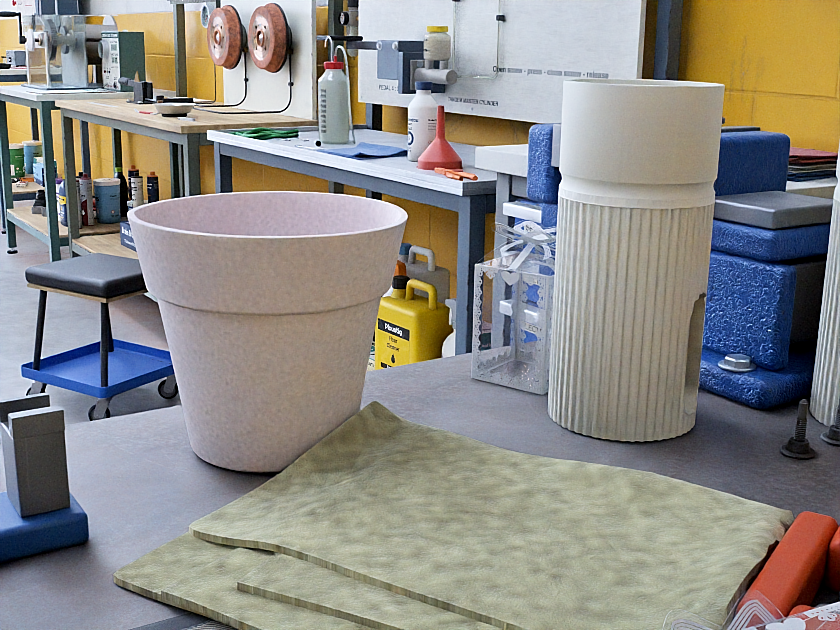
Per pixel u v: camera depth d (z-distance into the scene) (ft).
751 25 7.135
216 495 1.539
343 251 1.482
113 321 13.580
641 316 1.707
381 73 9.504
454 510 1.407
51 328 13.212
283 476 1.537
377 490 1.463
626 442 1.768
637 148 1.640
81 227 15.738
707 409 1.932
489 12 8.821
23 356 12.052
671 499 1.429
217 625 1.191
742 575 1.175
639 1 7.395
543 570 1.251
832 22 6.609
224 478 1.599
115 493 1.539
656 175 1.648
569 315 1.773
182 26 15.150
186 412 1.642
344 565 1.253
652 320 1.710
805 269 2.014
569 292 1.771
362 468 1.558
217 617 1.183
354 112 11.728
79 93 14.991
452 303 8.229
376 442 1.646
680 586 1.195
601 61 7.793
